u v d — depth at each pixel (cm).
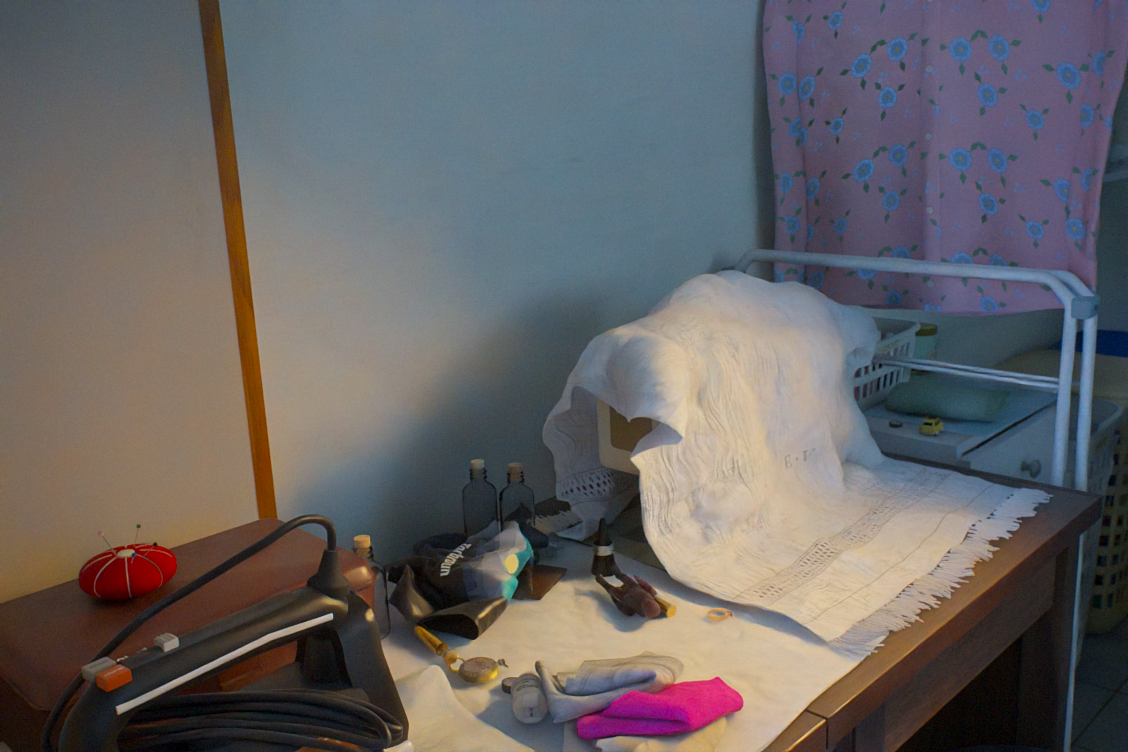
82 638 84.7
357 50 123.0
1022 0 154.9
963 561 114.5
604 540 116.2
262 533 104.2
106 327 103.1
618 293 161.4
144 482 108.0
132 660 69.1
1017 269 144.8
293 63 117.4
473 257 139.8
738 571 115.0
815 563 116.6
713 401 119.9
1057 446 143.0
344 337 127.1
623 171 158.4
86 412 102.8
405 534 138.0
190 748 72.8
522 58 141.2
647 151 161.7
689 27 164.8
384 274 130.0
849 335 140.2
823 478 133.8
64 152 98.1
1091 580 234.1
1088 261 156.4
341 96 122.3
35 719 80.5
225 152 111.2
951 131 165.5
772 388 128.2
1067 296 139.1
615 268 160.1
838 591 110.2
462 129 135.6
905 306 176.3
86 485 103.8
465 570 108.3
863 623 103.0
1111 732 214.8
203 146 107.6
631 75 156.8
